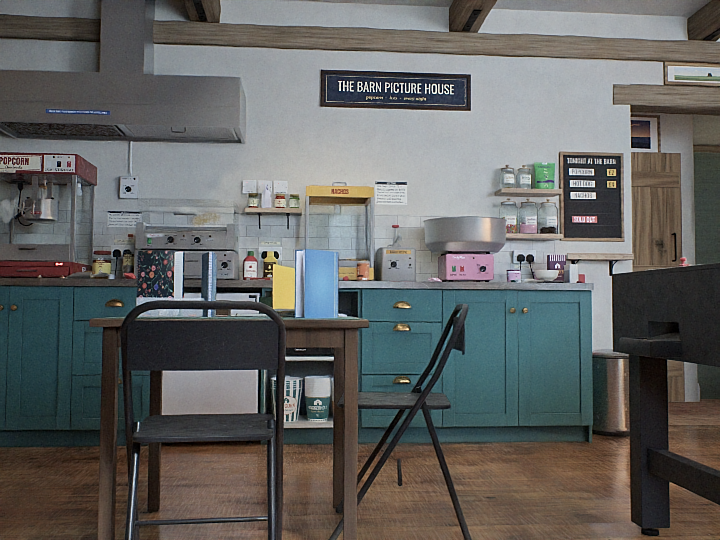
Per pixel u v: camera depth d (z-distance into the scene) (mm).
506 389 4256
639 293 2480
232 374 4141
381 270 4479
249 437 1866
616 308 2660
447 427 4286
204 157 4798
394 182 4893
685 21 5128
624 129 5050
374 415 4192
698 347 2108
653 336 2415
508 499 3022
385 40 4874
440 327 4243
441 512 2825
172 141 4765
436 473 3488
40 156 4241
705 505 2948
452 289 4261
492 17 5012
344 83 4892
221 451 3985
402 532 2572
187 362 1796
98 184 4732
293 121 4860
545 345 4297
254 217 4797
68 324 4069
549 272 4484
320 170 4858
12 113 4260
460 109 4937
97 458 3784
